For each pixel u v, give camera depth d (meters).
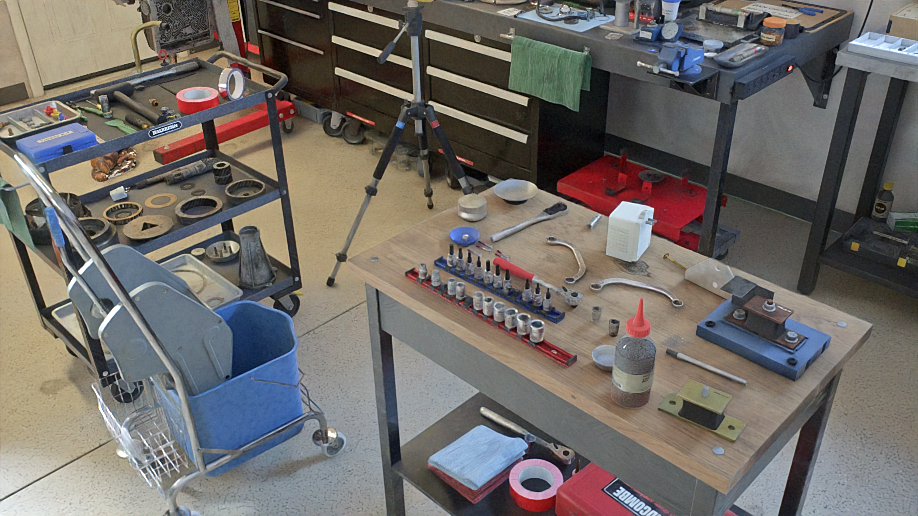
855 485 2.259
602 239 1.724
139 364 1.911
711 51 2.653
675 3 2.930
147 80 2.640
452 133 3.603
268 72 2.620
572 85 2.890
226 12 4.200
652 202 3.090
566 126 3.354
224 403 2.080
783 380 1.338
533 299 1.500
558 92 2.947
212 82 2.655
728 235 3.153
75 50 4.995
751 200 3.627
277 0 4.156
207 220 2.516
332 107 4.171
